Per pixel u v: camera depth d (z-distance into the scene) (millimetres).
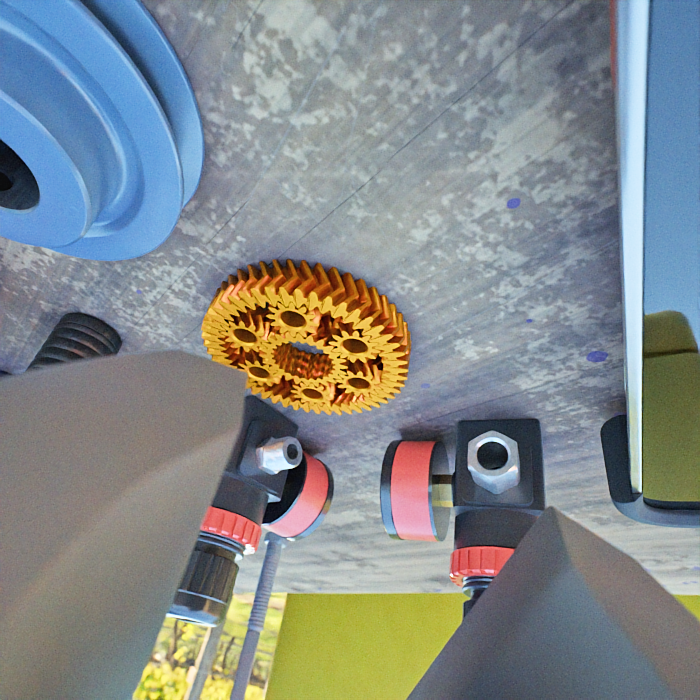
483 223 127
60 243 119
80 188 103
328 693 835
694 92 63
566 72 95
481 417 205
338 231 138
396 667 811
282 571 563
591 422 193
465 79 100
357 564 463
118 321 197
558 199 117
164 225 126
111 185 115
